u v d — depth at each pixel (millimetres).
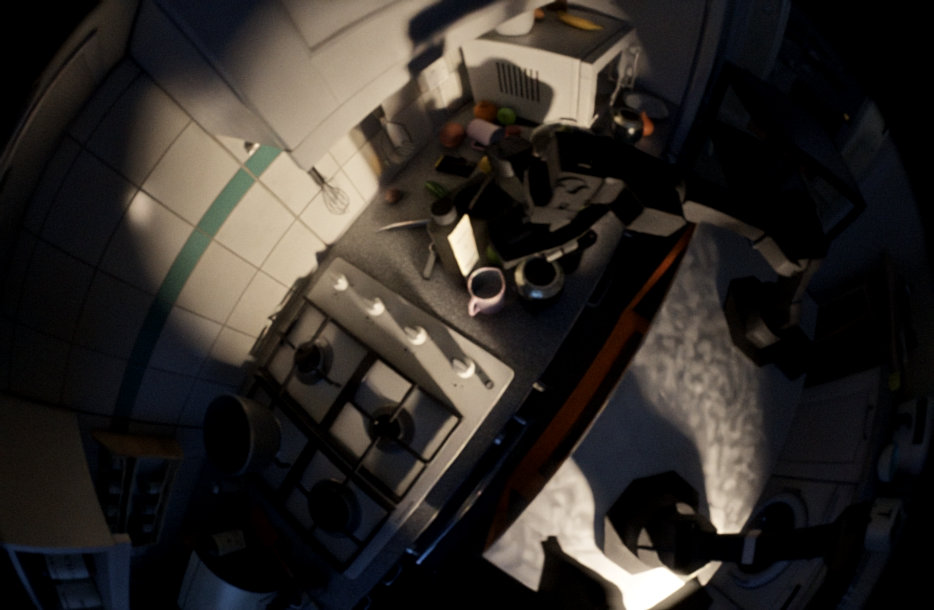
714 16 258
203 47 106
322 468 646
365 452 592
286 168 534
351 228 784
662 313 546
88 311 291
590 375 1299
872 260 472
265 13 119
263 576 588
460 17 260
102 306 318
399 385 654
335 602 568
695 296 536
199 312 540
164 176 323
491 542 543
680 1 294
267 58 158
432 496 594
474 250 575
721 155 869
